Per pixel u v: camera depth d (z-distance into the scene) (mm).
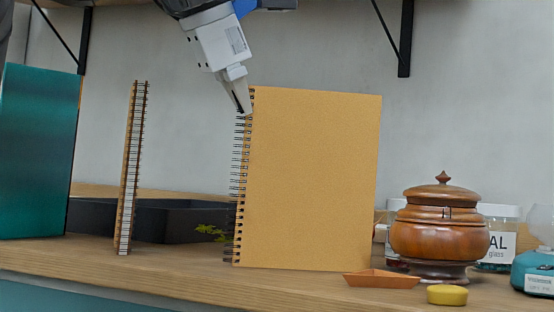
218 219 1427
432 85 1539
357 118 1152
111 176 1881
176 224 1349
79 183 1902
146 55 1886
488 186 1459
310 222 1127
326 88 1646
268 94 1140
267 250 1115
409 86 1561
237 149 1727
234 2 1130
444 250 1043
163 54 1862
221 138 1750
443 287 899
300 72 1681
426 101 1540
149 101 1861
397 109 1565
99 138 1916
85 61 1968
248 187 1122
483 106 1485
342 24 1651
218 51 1101
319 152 1140
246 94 1119
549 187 1408
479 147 1477
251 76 1738
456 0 1542
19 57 2060
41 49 2053
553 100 1427
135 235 1359
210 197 1720
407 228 1060
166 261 1114
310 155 1137
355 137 1148
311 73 1668
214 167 1748
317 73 1662
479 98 1491
